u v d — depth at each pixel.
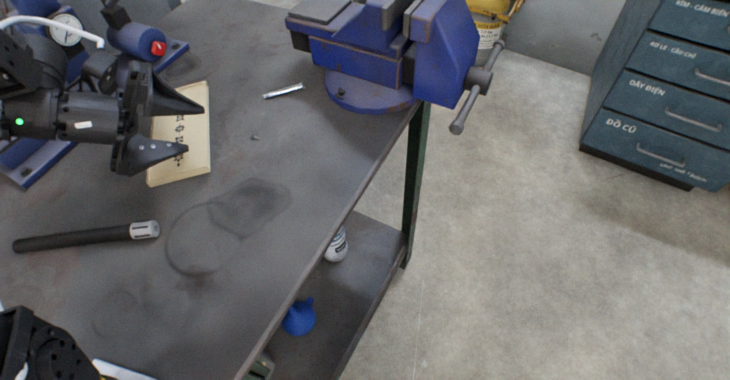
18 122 0.327
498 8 1.648
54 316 0.385
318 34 0.523
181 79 0.622
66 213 0.467
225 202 0.471
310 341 1.009
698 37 0.968
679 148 1.247
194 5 0.776
